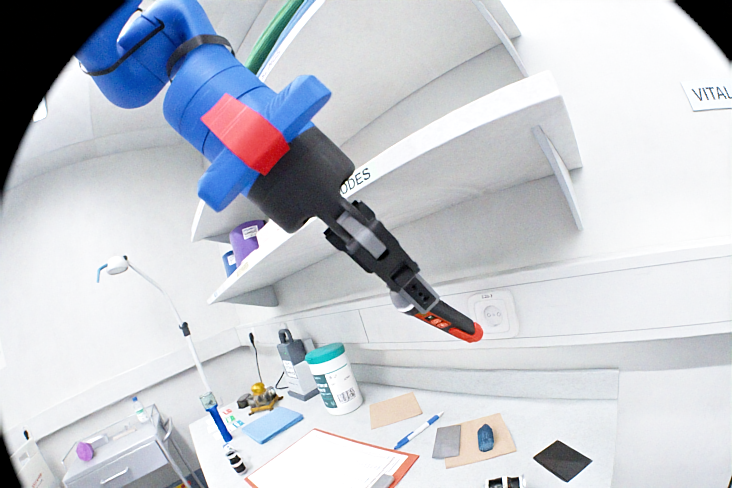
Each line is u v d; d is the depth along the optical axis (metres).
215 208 0.116
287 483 0.430
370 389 0.790
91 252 0.927
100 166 0.898
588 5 0.183
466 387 0.603
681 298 0.247
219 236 0.948
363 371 0.843
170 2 0.057
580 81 0.270
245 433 0.656
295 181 0.152
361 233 0.155
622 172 0.292
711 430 0.263
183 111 0.110
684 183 0.230
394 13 0.226
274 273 0.729
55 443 0.605
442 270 0.569
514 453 0.375
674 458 0.322
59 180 0.672
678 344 0.300
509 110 0.142
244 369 1.666
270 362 1.488
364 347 0.724
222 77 0.109
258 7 0.602
